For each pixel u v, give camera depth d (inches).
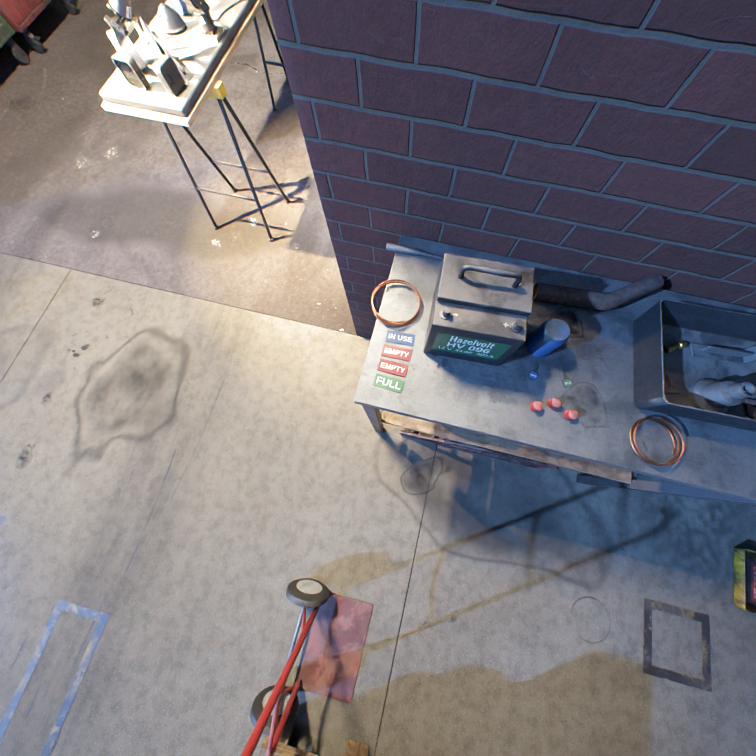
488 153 22.93
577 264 31.25
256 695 48.40
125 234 72.20
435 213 29.48
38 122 81.86
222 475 57.46
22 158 78.39
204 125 81.95
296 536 54.69
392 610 51.68
